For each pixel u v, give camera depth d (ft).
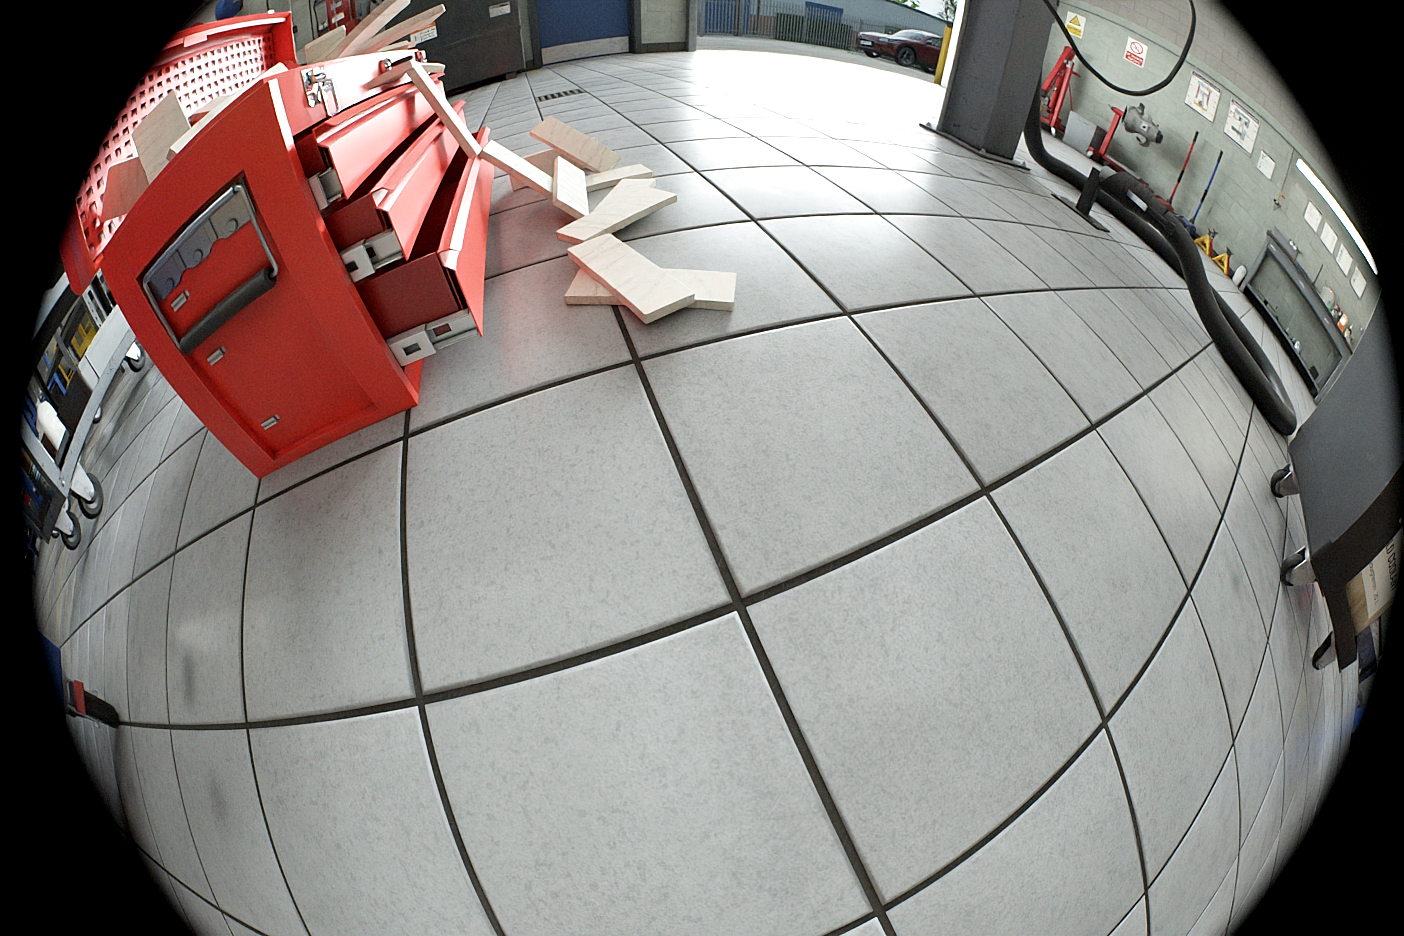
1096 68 6.677
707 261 1.322
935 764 0.582
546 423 0.947
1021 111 2.565
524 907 0.423
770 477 0.887
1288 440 1.279
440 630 0.685
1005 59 2.041
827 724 0.633
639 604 0.739
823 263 1.350
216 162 0.226
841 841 0.522
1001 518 0.852
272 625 0.621
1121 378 1.185
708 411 0.974
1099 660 0.653
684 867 0.497
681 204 1.581
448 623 0.694
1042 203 2.367
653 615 0.730
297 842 0.356
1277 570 0.687
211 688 0.475
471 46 5.478
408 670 0.634
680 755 0.604
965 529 0.832
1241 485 0.943
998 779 0.550
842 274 1.319
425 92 0.821
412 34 4.379
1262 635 0.559
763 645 0.710
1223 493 0.912
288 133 0.320
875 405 1.004
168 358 0.392
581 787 0.563
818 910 0.447
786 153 2.085
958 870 0.460
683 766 0.594
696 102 3.020
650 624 0.721
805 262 1.346
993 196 2.148
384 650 0.646
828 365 1.070
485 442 0.915
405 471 0.871
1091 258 1.871
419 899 0.382
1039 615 0.722
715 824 0.541
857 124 2.870
